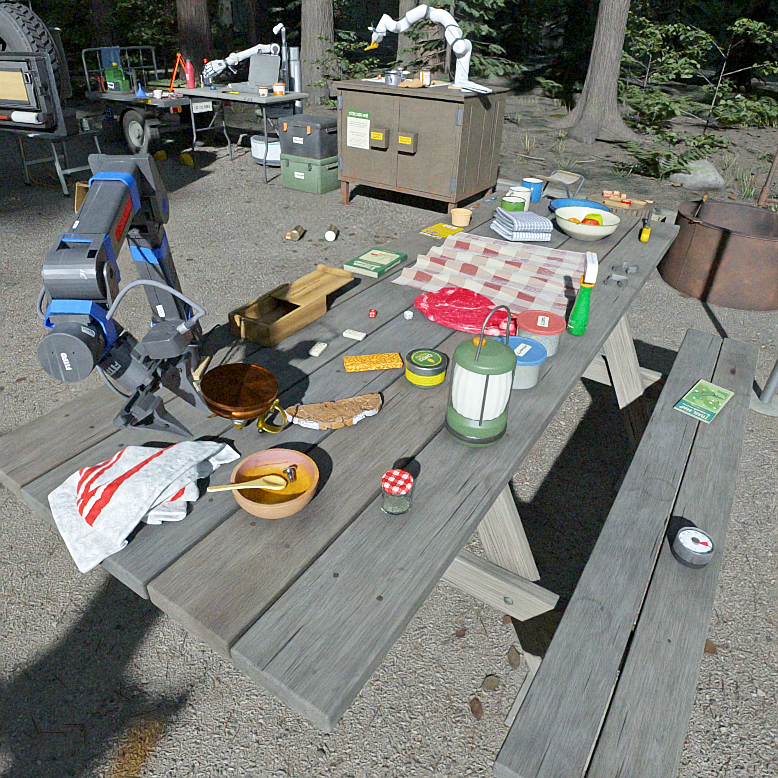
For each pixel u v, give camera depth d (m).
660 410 1.650
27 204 4.606
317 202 4.857
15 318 2.909
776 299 3.332
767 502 1.972
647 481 1.390
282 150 5.061
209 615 0.692
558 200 2.260
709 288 3.380
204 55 8.713
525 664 1.443
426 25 6.741
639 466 1.437
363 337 1.292
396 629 0.695
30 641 1.431
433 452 0.971
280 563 0.764
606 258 1.807
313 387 1.122
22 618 1.484
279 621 0.690
